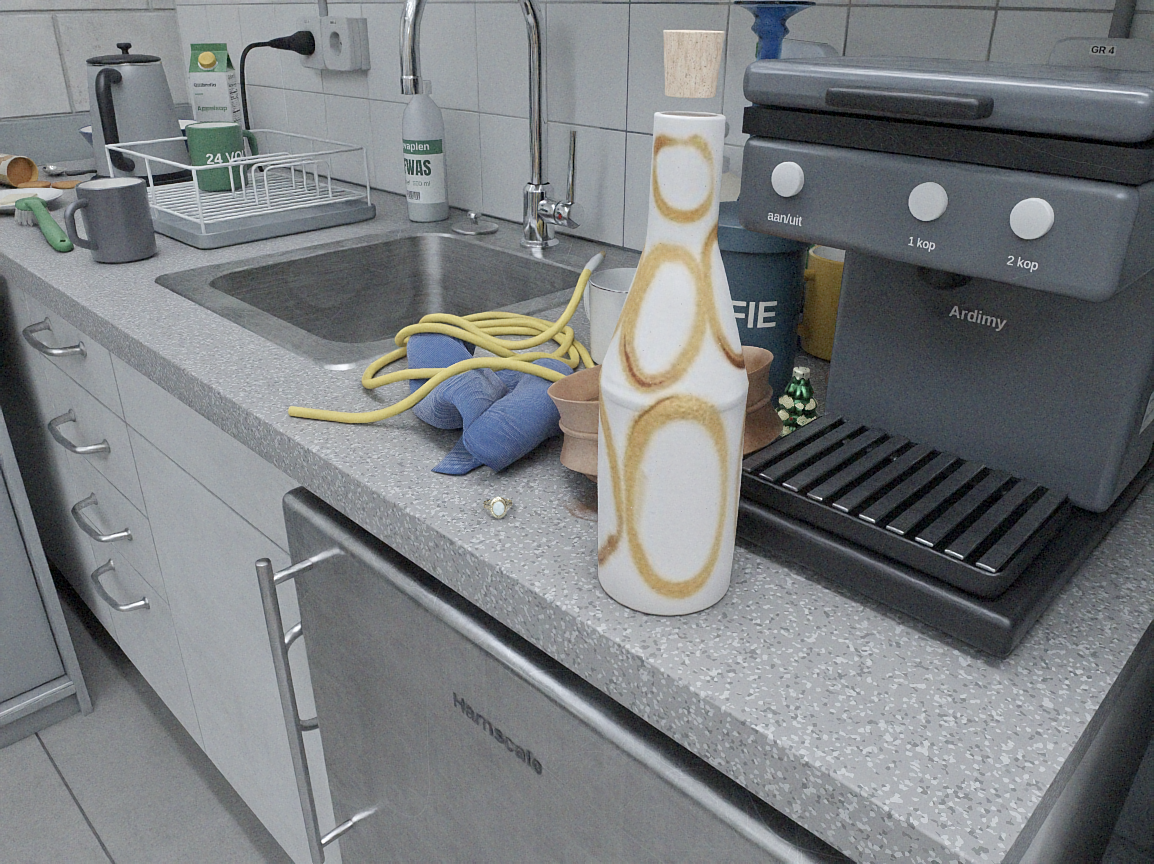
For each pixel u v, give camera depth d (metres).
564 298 0.968
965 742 0.390
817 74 0.410
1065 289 0.367
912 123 0.394
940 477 0.544
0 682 1.535
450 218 1.346
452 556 0.544
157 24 1.902
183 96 1.989
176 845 1.382
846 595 0.489
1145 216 0.356
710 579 0.467
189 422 0.935
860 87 0.386
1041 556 0.471
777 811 0.433
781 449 0.541
